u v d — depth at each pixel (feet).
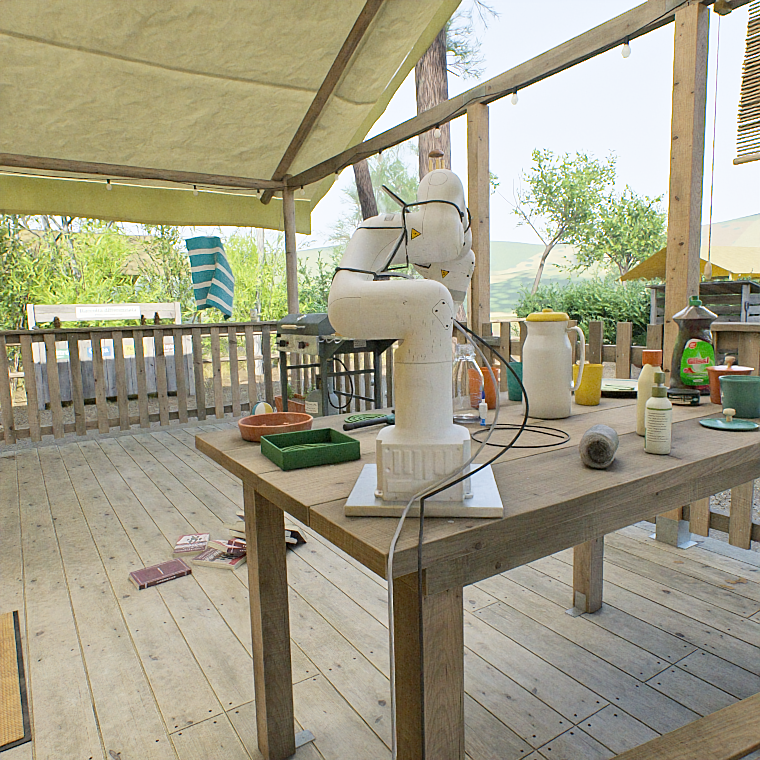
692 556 7.493
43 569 7.622
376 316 2.488
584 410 4.595
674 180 7.384
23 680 5.280
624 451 3.305
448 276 3.716
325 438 3.670
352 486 2.789
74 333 14.597
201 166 16.170
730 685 4.973
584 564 6.163
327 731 4.560
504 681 5.108
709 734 2.417
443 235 2.907
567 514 2.535
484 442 2.429
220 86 13.451
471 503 2.369
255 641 4.212
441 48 25.837
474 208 10.517
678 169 7.328
